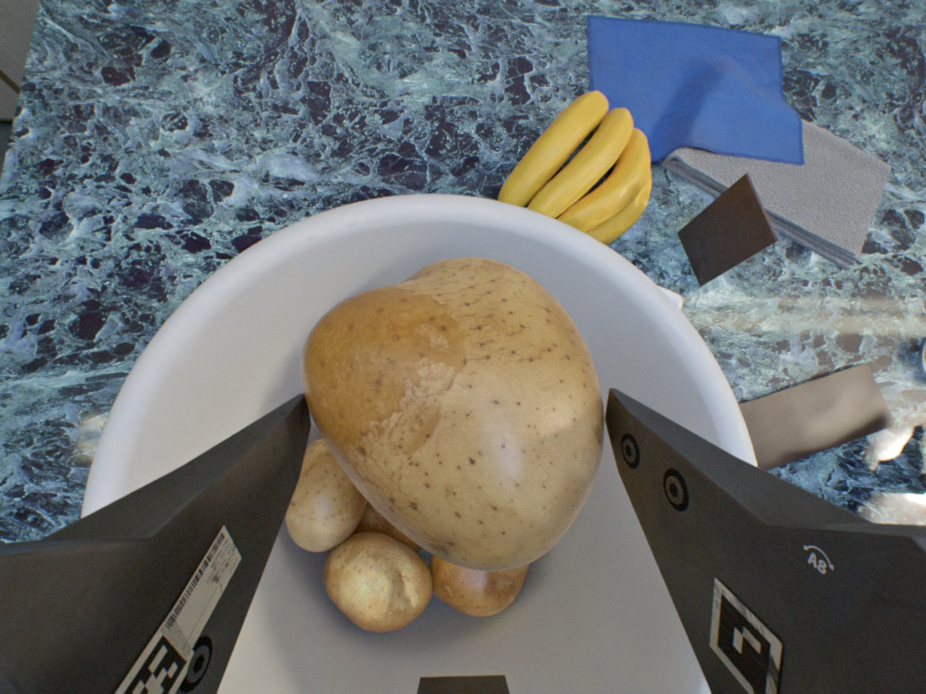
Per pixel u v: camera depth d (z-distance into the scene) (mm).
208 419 251
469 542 104
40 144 513
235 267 218
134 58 543
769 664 73
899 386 535
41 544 62
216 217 512
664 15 616
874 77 623
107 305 484
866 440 519
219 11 565
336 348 107
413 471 104
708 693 199
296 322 277
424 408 103
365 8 582
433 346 104
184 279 496
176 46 551
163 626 73
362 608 316
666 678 217
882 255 569
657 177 566
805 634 66
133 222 504
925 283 565
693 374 229
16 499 441
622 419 115
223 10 565
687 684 207
